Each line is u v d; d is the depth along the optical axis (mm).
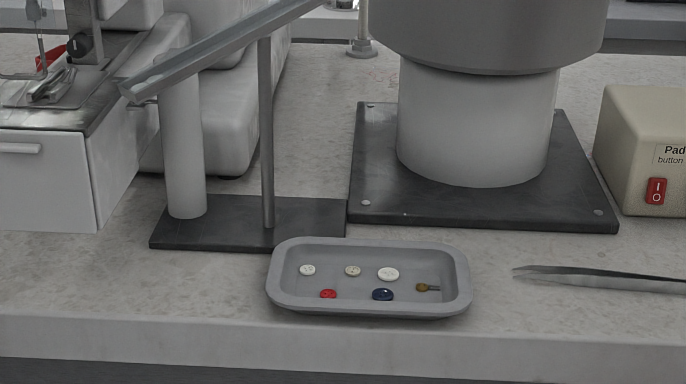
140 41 673
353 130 818
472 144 670
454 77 650
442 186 689
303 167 742
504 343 533
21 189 512
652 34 1132
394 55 1027
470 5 586
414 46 623
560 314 552
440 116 669
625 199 666
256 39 534
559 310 556
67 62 593
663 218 672
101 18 556
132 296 561
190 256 607
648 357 533
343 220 643
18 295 560
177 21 736
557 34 601
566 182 700
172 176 623
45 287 569
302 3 549
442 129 673
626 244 634
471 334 532
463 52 604
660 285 574
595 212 652
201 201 641
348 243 594
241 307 552
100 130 519
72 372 1076
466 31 596
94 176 513
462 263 573
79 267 591
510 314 551
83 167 502
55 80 563
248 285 575
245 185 709
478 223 646
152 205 674
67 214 519
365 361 547
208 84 759
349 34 1108
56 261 598
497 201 667
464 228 651
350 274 578
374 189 682
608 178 714
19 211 520
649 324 544
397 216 647
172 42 701
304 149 776
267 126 583
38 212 519
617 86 733
